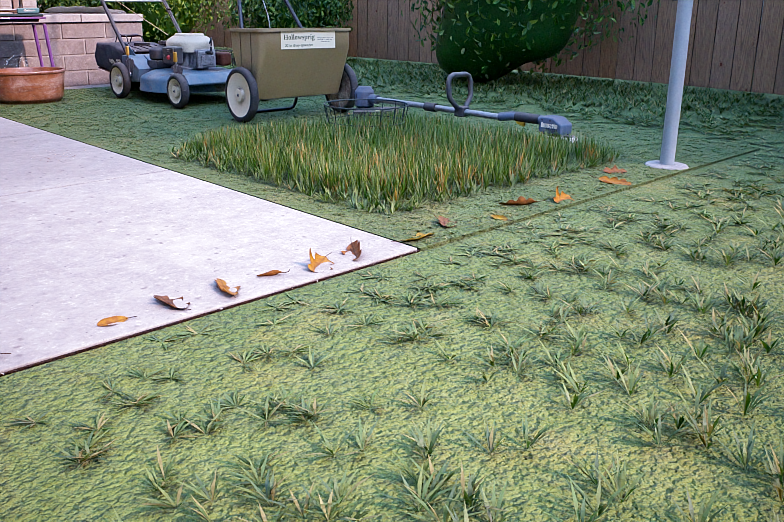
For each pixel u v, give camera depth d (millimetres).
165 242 1637
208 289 1368
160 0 4553
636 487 768
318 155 2289
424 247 1634
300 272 1464
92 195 2036
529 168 2362
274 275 1445
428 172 2167
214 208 1919
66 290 1351
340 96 3674
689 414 912
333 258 1549
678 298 1345
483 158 2197
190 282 1402
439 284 1410
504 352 1110
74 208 1903
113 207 1916
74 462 847
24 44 4627
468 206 1974
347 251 1594
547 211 1947
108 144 2796
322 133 2685
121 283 1391
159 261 1514
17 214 1841
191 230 1728
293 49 3298
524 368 1081
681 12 2387
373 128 2724
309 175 2141
